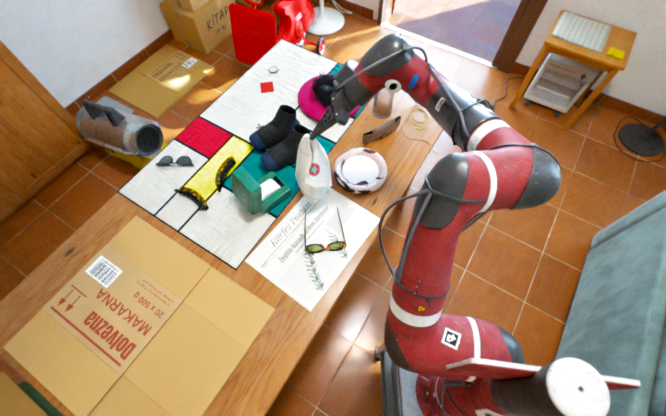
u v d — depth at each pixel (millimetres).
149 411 939
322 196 1201
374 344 1731
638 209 1630
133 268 1129
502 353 718
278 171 1318
